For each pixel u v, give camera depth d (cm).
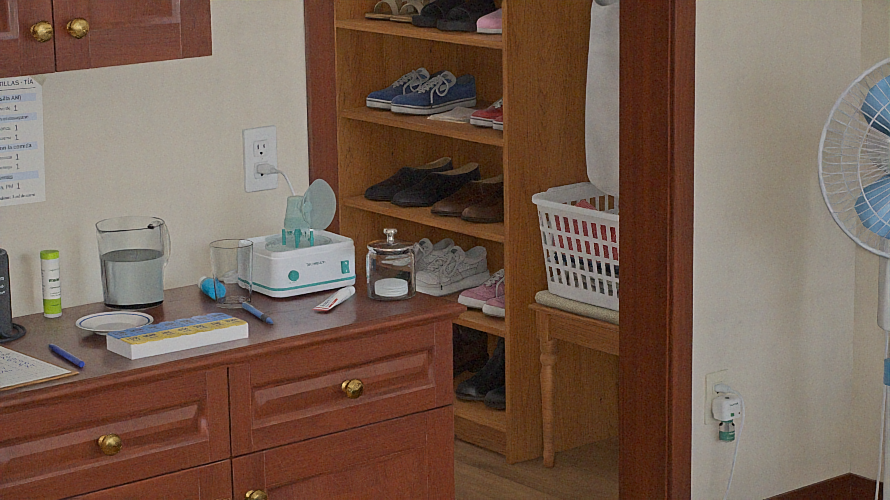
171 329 336.9
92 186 365.2
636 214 460.6
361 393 349.1
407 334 357.4
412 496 364.3
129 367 325.1
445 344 362.9
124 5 342.2
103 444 320.4
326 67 390.1
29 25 331.9
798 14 468.7
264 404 341.5
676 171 450.7
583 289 513.6
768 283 476.3
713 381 469.3
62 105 359.2
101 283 369.3
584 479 527.0
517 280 530.8
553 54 526.5
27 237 359.0
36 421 315.8
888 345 489.6
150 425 328.6
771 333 479.6
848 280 493.3
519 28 518.3
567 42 528.7
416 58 589.1
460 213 553.7
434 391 363.0
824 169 482.1
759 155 468.0
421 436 362.8
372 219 588.3
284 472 345.8
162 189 374.1
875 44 479.8
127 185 369.5
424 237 600.8
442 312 359.1
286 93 387.2
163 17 347.5
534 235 531.9
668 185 451.9
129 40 343.4
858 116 486.5
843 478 501.6
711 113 456.6
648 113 453.2
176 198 376.1
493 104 548.2
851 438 502.6
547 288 537.5
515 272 529.9
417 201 566.4
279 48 384.7
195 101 375.4
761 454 483.9
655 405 464.7
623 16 454.8
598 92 466.4
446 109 568.8
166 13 347.7
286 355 342.4
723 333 469.7
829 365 493.9
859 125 486.8
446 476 367.7
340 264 371.1
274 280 365.0
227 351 334.0
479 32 533.8
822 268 487.0
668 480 466.1
